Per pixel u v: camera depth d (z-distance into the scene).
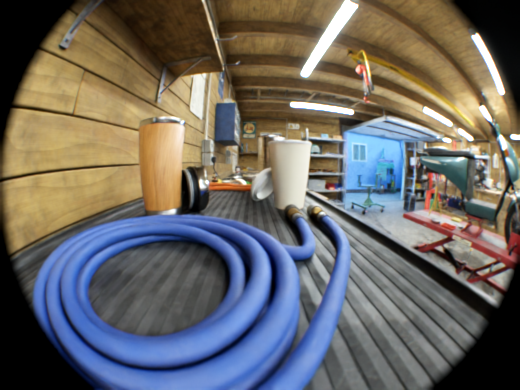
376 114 2.972
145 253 0.151
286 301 0.072
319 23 0.982
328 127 4.073
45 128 0.081
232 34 1.046
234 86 2.209
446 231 0.937
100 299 0.064
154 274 0.119
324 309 0.073
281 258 0.117
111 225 0.151
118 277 0.098
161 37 0.284
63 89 0.096
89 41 0.099
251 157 4.059
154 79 0.405
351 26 0.914
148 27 0.223
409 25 0.505
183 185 0.344
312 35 1.060
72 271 0.053
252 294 0.078
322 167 4.191
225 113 1.375
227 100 1.426
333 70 1.680
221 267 0.145
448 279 0.065
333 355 0.051
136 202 0.338
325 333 0.055
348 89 2.298
